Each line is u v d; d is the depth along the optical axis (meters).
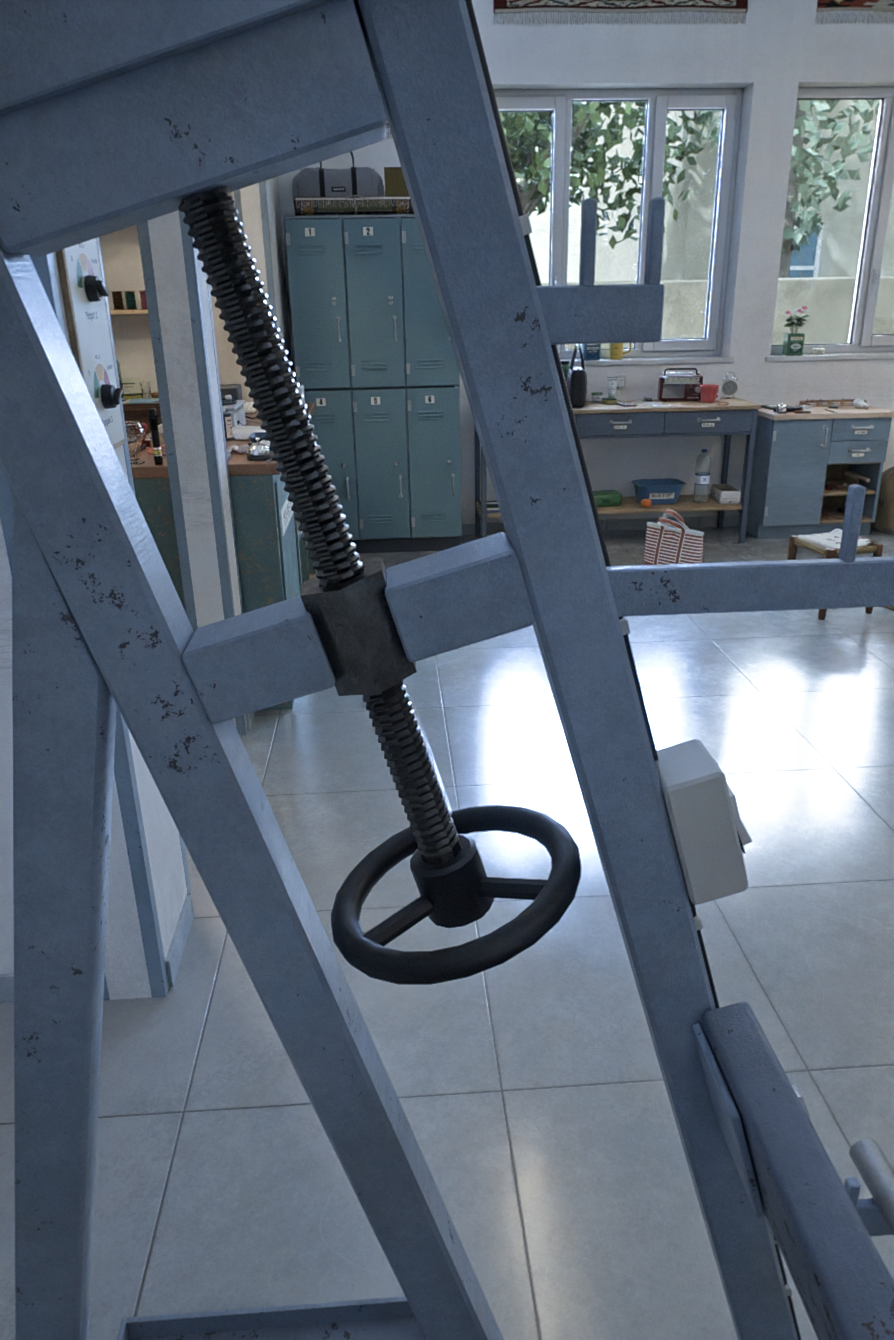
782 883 2.407
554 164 5.301
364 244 4.901
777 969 2.104
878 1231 0.665
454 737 3.231
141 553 0.447
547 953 2.169
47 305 0.424
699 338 5.737
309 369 5.113
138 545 0.446
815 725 3.270
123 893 1.954
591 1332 1.378
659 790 0.503
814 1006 1.994
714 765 0.507
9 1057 1.900
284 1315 0.701
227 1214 1.566
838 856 2.517
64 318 1.580
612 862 0.516
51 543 0.431
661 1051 0.571
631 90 5.210
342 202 4.846
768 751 3.093
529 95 5.186
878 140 5.412
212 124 0.374
